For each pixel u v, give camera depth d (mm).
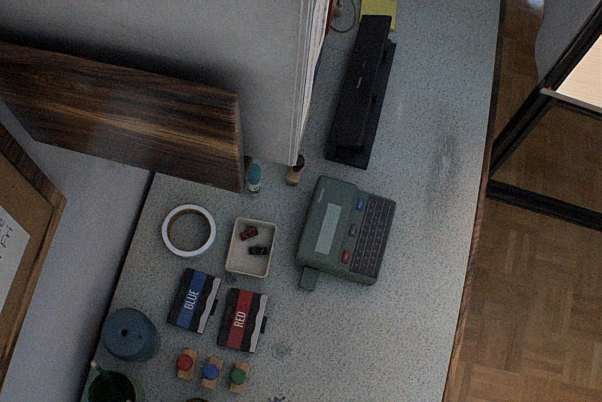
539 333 1789
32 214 660
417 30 1251
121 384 982
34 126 597
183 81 457
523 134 1371
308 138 1155
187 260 1067
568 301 1826
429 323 1040
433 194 1123
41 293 765
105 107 507
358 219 1060
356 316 1041
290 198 1113
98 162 864
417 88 1201
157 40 451
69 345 912
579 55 1040
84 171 819
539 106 1264
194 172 601
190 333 1023
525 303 1822
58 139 614
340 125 1080
